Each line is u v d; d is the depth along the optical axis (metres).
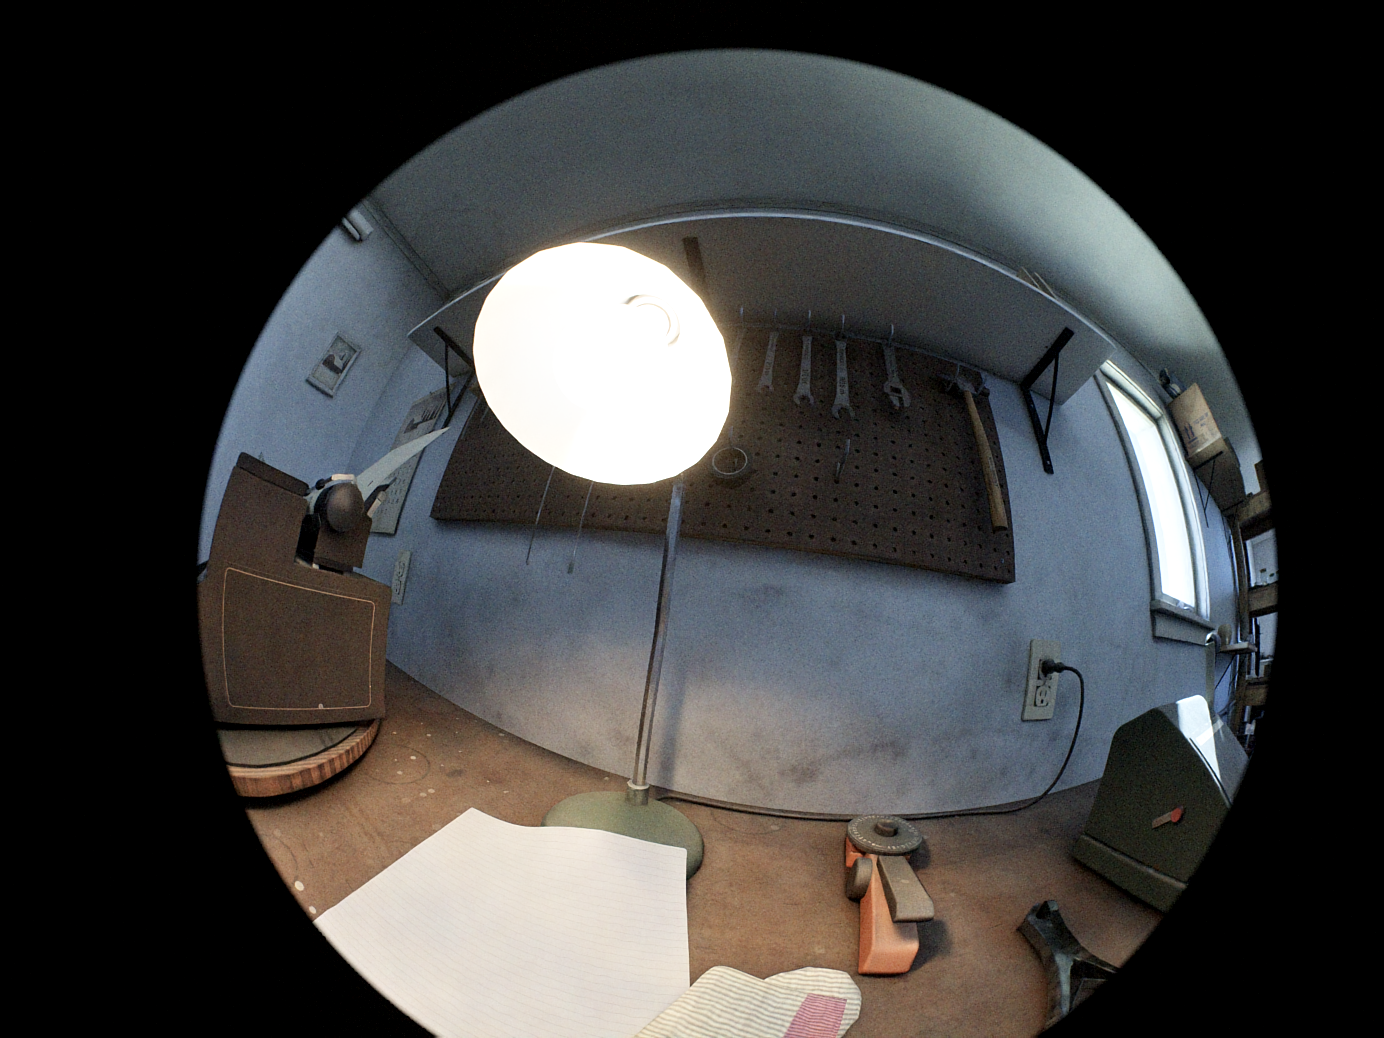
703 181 0.498
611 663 0.398
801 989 0.084
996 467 0.367
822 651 0.377
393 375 0.694
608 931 0.119
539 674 0.405
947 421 0.384
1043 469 0.382
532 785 0.278
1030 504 0.376
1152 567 0.308
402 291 0.482
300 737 0.071
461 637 0.428
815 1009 0.065
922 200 0.406
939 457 0.377
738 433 0.406
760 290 0.393
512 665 0.411
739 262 0.340
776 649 0.383
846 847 0.254
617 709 0.388
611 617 0.407
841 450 0.390
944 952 0.092
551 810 0.225
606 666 0.398
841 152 0.308
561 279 0.098
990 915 0.113
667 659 0.393
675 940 0.125
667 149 0.339
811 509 0.381
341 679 0.138
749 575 0.399
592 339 0.113
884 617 0.376
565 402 0.174
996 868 0.173
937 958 0.089
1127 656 0.309
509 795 0.242
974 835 0.246
